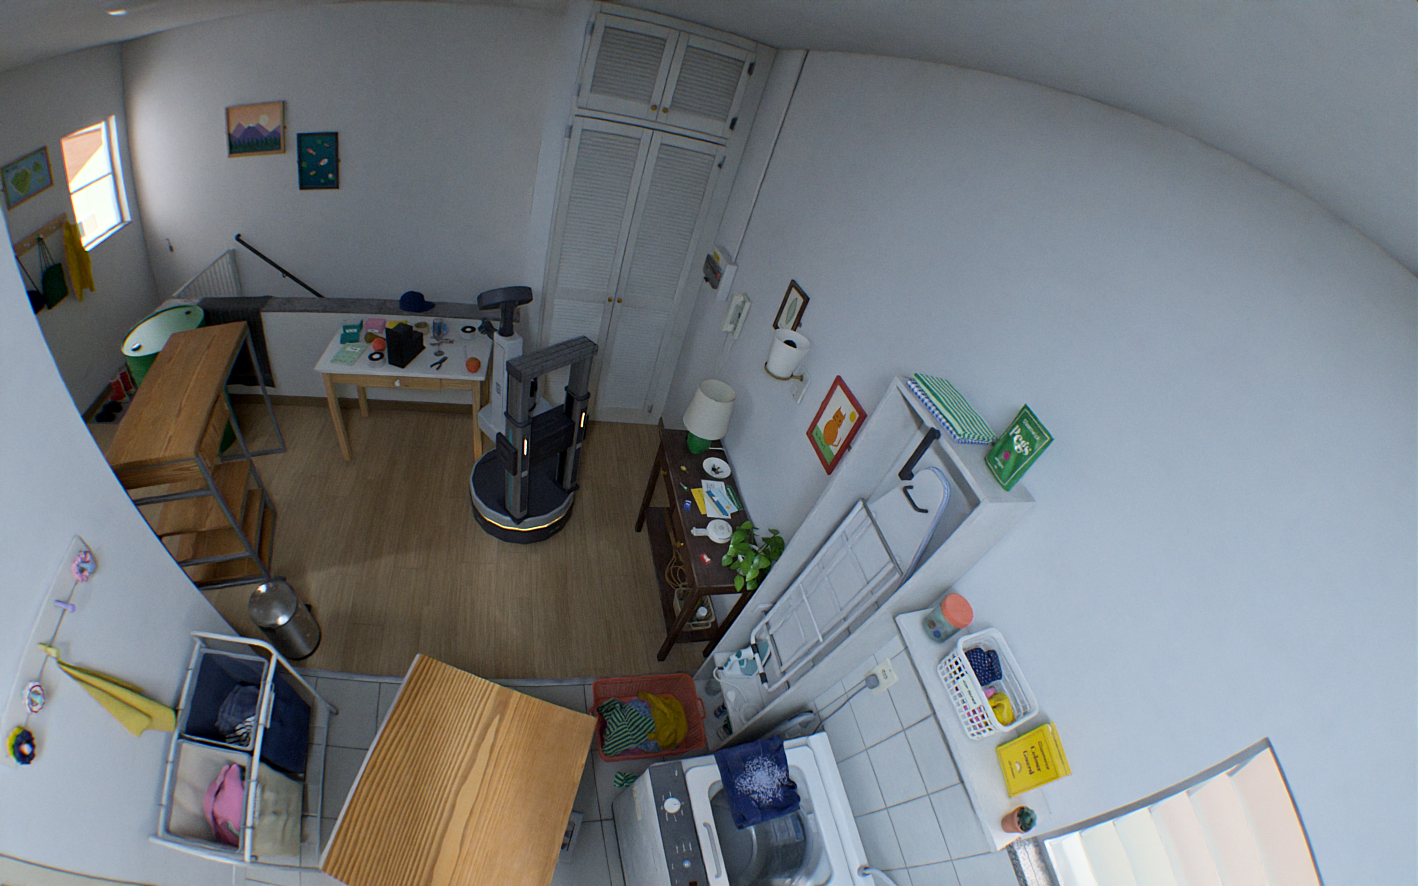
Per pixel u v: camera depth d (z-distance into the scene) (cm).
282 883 104.8
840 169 156.9
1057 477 82.8
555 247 258.3
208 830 83.6
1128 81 46.0
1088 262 73.9
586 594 254.6
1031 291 88.3
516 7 227.2
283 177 256.4
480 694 132.1
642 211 254.1
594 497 306.0
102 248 183.6
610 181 238.0
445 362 248.0
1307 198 29.5
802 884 102.9
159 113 174.6
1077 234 75.4
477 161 299.1
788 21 127.1
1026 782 68.3
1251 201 39.4
